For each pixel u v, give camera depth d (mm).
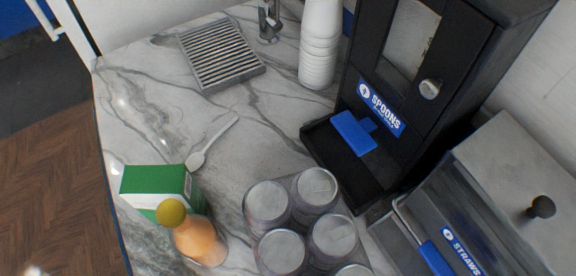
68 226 615
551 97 292
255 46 717
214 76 627
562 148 299
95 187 681
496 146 305
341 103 528
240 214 473
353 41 410
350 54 430
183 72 666
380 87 394
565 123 286
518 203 262
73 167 712
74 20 713
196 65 649
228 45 689
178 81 649
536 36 283
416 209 407
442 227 363
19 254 565
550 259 226
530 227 246
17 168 703
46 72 1969
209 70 635
